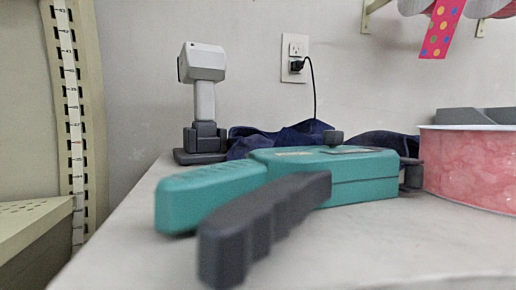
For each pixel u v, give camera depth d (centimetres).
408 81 70.0
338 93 64.7
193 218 14.6
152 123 53.1
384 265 13.0
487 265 13.9
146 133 53.0
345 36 63.7
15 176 36.9
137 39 51.1
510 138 20.6
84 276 12.3
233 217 10.1
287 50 59.4
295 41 59.7
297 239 15.1
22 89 36.2
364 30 64.5
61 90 36.8
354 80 65.6
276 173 19.2
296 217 14.5
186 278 11.7
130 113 51.9
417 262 13.5
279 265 12.6
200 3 53.7
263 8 57.4
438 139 24.2
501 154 20.9
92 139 38.2
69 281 12.1
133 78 51.5
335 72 63.9
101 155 41.2
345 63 64.4
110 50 50.1
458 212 20.8
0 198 36.8
